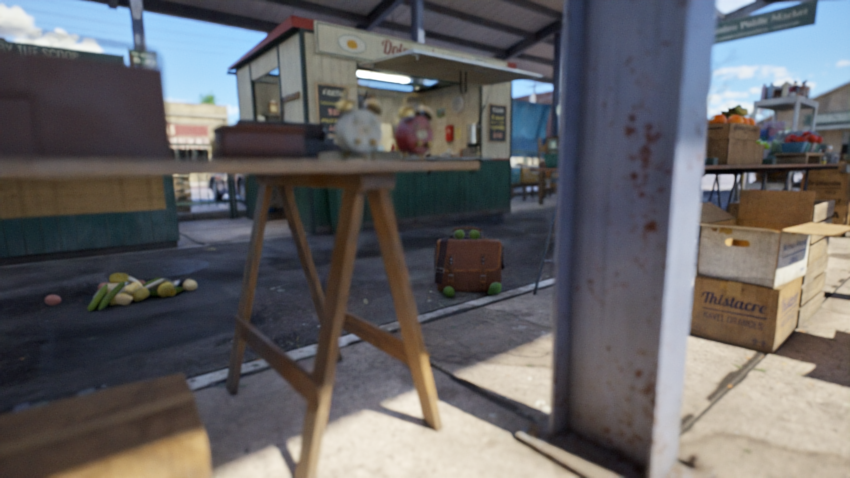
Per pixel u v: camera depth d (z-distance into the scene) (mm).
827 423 1251
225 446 1189
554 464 1096
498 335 1953
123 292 2561
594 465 1060
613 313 1063
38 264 3688
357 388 1495
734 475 1047
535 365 1649
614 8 977
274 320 2196
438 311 2296
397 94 8661
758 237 1703
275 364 1203
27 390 1517
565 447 1130
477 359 1709
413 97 8912
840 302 2341
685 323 983
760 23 8861
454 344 1860
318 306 1645
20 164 588
